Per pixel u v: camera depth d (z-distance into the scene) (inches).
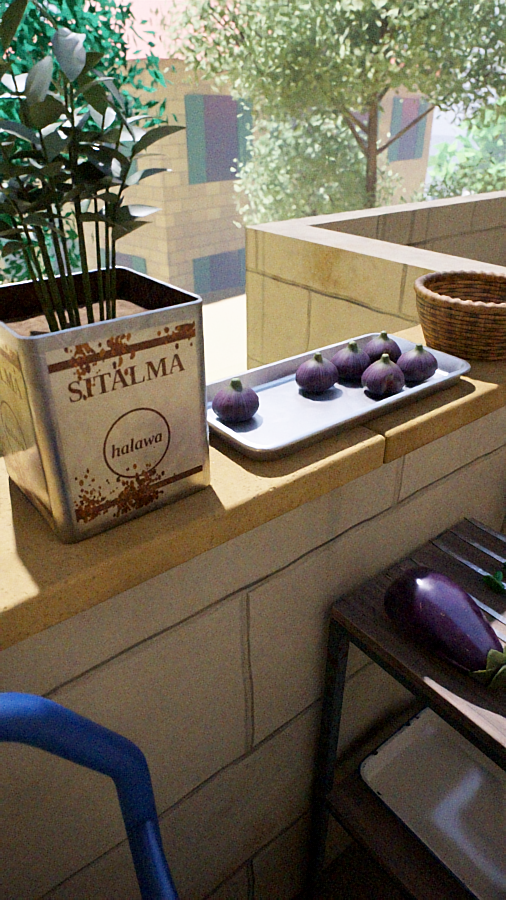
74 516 18.75
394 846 32.75
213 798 29.52
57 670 19.57
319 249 60.65
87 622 19.55
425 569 26.10
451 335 32.23
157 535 19.74
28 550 19.09
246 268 71.16
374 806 34.66
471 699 23.74
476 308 30.43
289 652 28.38
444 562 30.86
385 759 36.87
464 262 53.20
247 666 26.59
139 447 19.24
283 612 26.64
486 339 31.51
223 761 28.65
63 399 16.90
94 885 26.06
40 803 21.67
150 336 17.85
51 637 18.85
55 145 15.70
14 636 17.44
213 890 33.89
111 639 20.56
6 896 22.60
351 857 45.11
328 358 32.15
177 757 26.04
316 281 62.46
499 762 22.64
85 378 17.06
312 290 63.36
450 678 24.62
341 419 24.76
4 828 21.01
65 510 18.51
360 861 44.86
